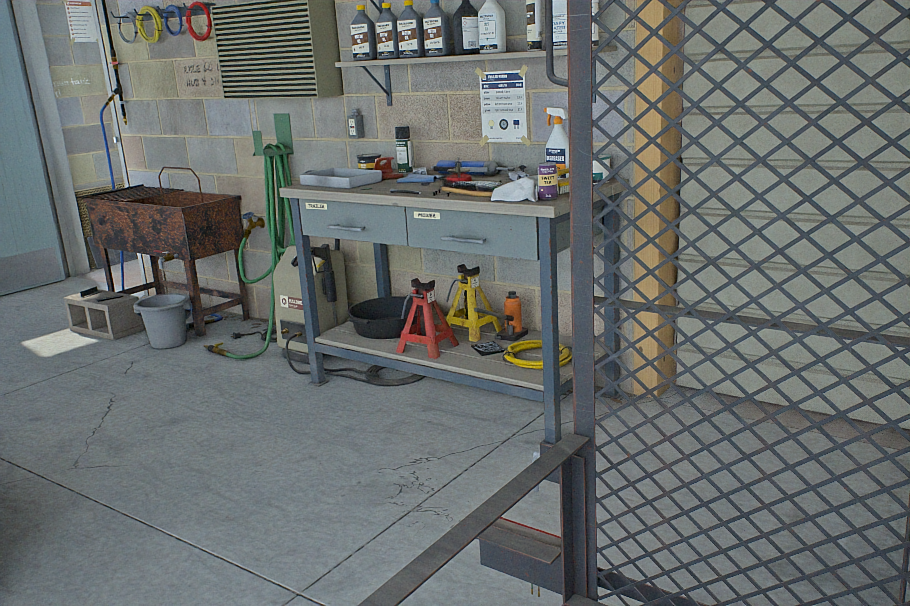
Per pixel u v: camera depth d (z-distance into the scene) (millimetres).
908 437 1123
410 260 3915
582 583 1508
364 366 3885
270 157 4100
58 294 5483
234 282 4755
